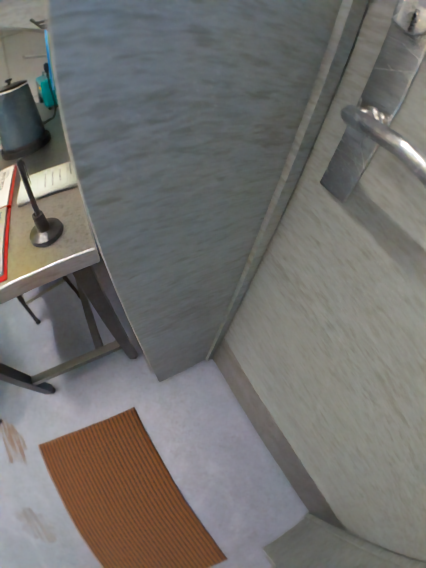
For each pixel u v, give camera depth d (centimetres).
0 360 85.2
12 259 33.0
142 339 48.1
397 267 21.1
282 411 59.8
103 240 22.2
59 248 35.6
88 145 13.9
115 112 13.0
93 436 78.3
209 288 45.0
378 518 31.4
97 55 9.1
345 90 17.3
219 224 30.5
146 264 29.2
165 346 59.8
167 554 55.3
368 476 33.2
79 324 103.7
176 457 80.4
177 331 55.2
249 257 42.5
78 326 103.1
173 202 23.3
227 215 29.8
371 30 10.9
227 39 11.5
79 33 7.3
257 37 11.9
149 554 54.1
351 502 40.5
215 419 91.2
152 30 9.2
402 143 11.5
